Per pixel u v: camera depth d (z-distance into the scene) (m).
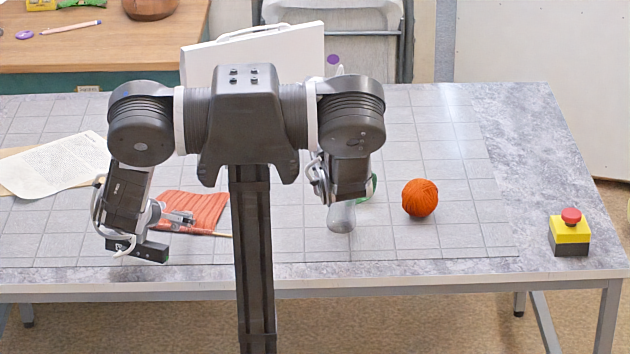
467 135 2.567
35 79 2.860
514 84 2.805
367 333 3.093
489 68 3.629
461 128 2.598
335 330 3.108
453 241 2.188
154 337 3.091
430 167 2.442
